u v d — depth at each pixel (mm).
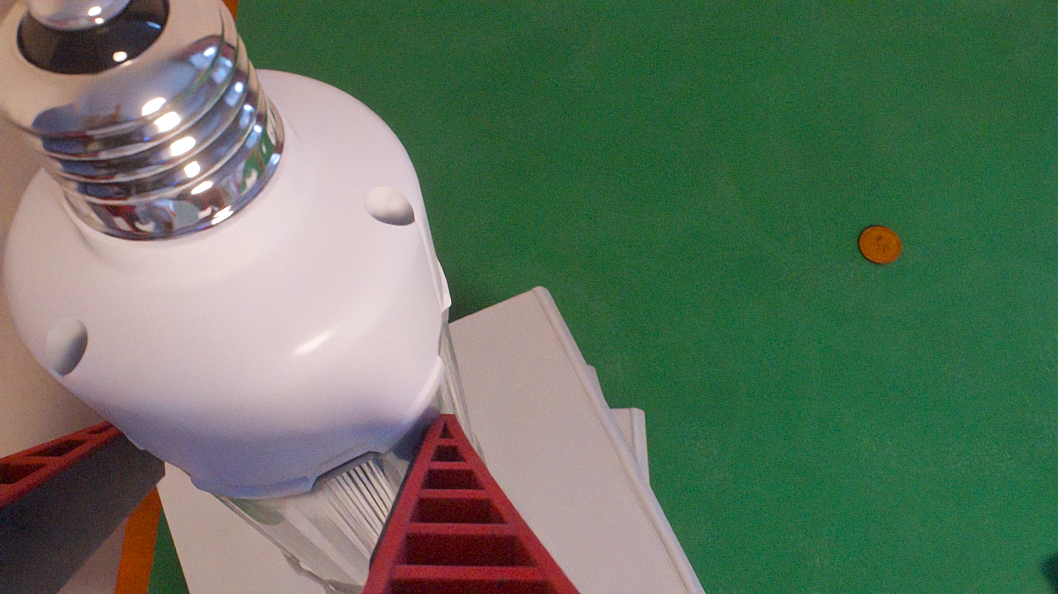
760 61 558
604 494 289
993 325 489
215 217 95
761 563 454
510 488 287
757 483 468
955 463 465
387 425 128
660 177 535
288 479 125
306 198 105
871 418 476
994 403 474
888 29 560
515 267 520
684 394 487
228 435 107
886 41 557
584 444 295
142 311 99
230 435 107
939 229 511
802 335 494
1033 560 446
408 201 112
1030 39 550
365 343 107
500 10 585
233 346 99
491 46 576
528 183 539
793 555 454
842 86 548
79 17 78
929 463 466
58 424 875
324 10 595
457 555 100
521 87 564
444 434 144
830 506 461
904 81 546
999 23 556
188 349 98
